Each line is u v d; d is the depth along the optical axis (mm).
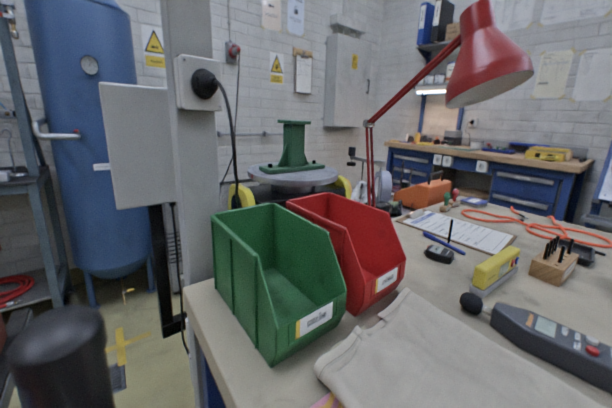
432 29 2730
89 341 235
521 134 2532
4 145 1707
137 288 2070
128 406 1252
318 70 3105
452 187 2987
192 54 501
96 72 1467
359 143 3794
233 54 2359
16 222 1810
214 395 585
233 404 346
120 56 1599
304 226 511
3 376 557
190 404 1273
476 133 2836
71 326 231
